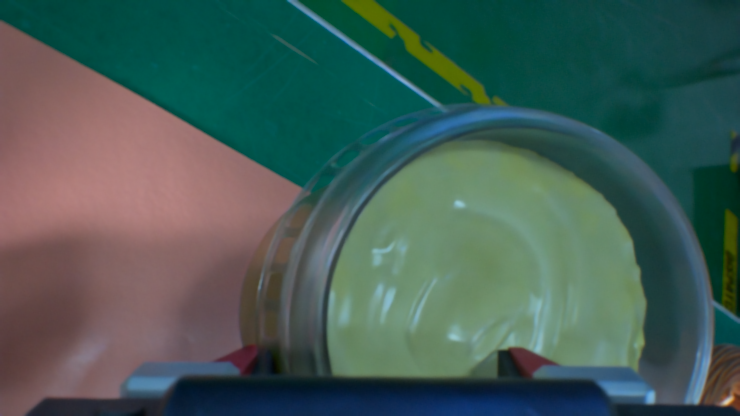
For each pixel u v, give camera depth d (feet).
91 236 0.843
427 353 0.623
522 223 0.659
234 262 0.962
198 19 0.984
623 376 0.481
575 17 7.417
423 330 0.624
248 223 0.985
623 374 0.484
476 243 0.649
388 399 0.346
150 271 0.884
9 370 0.766
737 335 1.944
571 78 7.204
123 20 0.912
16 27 0.825
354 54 1.165
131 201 0.881
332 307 0.589
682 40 9.012
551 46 7.048
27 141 0.811
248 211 0.988
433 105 1.273
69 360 0.808
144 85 0.918
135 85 0.910
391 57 5.561
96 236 0.847
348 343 0.594
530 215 0.665
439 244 0.634
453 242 0.640
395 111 1.208
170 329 0.890
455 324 0.634
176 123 0.935
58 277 0.812
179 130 0.937
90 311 0.830
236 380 0.361
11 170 0.796
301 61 1.091
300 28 1.099
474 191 0.645
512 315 0.650
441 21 6.012
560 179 0.684
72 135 0.845
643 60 8.259
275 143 1.039
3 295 0.773
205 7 0.994
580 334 0.677
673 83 8.679
